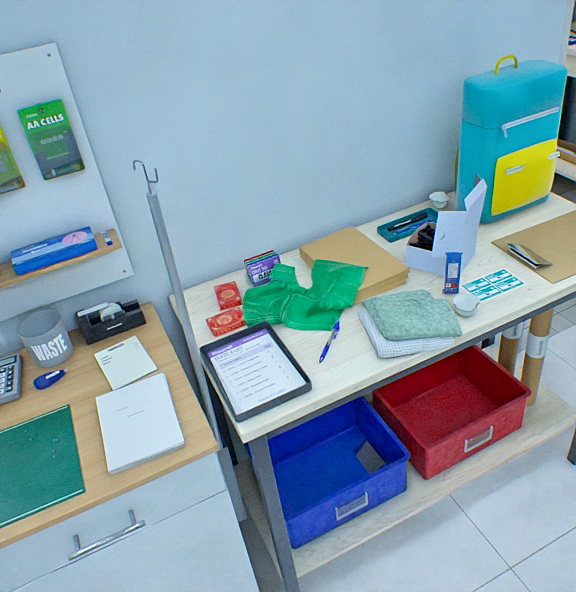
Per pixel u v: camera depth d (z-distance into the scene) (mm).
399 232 1613
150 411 1177
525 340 2496
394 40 1444
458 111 1647
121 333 1420
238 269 1590
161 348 1355
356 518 1707
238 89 1332
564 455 2015
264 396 1179
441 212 1305
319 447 1923
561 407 1938
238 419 1132
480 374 2003
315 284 1474
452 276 1346
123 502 1093
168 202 1398
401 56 1476
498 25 1557
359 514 1706
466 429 1708
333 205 1622
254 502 1792
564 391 2244
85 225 1323
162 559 1234
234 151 1406
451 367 2057
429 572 1749
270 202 1525
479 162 1514
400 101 1544
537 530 1810
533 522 1833
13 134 1160
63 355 1352
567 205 1642
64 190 1262
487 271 1439
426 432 1920
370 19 1387
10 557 1038
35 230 1278
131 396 1219
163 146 1323
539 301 1333
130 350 1355
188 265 1513
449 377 2083
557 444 2055
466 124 1505
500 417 1786
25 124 1145
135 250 1425
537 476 1963
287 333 1341
